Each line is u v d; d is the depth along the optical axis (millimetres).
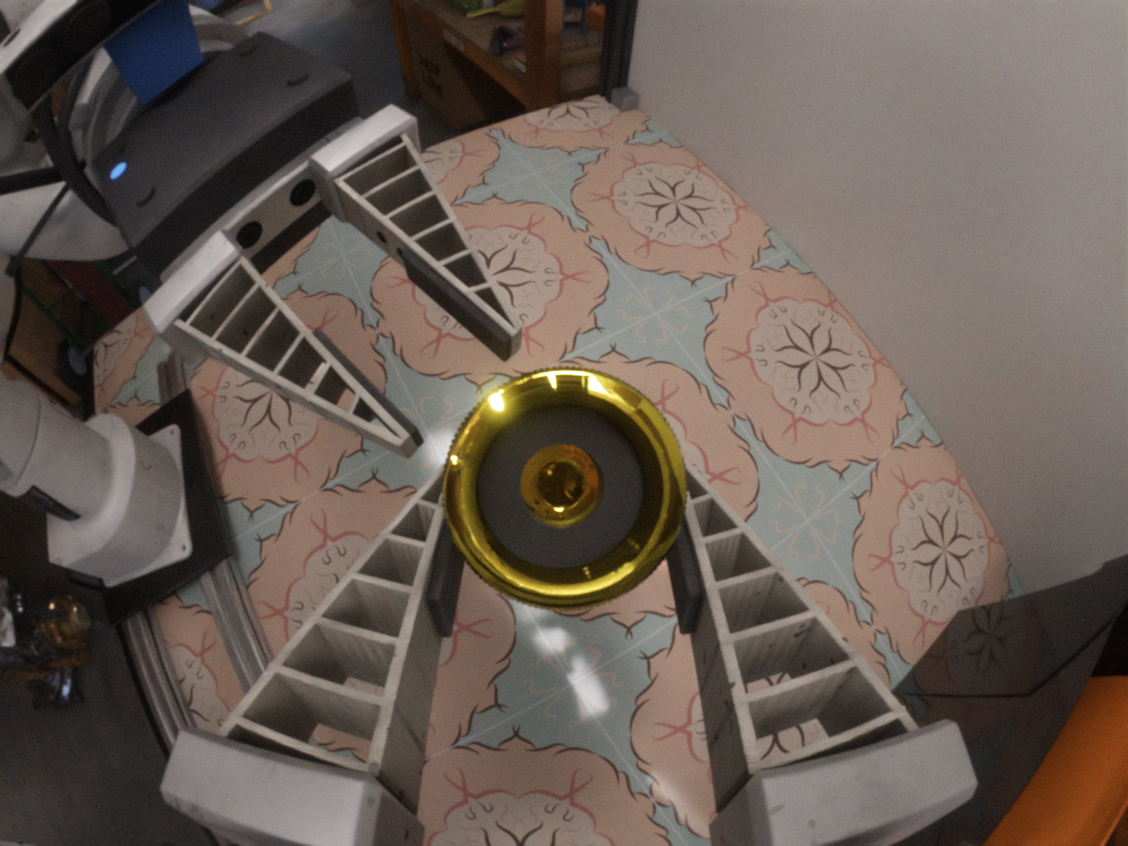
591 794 330
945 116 273
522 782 332
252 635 341
